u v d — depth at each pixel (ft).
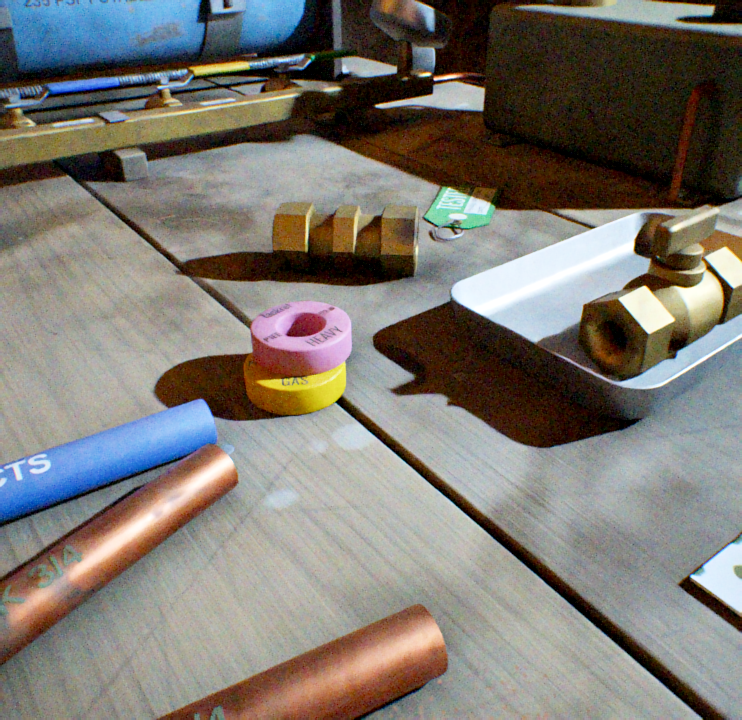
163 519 0.901
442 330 1.402
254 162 2.330
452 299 1.318
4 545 0.935
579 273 1.574
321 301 1.506
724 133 1.894
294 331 1.268
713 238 1.604
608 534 0.946
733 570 0.884
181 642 0.810
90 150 2.131
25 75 2.849
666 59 1.959
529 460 1.072
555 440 1.112
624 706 0.746
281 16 3.229
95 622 0.834
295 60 3.304
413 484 1.027
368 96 2.637
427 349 1.341
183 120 2.260
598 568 0.898
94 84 2.237
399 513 0.979
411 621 0.747
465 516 0.975
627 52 2.045
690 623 0.831
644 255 1.665
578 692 0.759
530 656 0.794
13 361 1.310
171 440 1.035
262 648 0.803
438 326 1.415
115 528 0.865
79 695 0.759
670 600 0.858
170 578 0.886
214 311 1.470
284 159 2.357
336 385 1.185
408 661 0.722
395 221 1.540
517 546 0.933
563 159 2.349
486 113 2.555
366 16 9.665
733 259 1.299
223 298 1.523
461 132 2.636
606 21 2.085
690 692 0.764
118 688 0.765
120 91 3.214
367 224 1.566
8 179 2.178
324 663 0.707
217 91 3.223
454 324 1.422
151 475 1.046
